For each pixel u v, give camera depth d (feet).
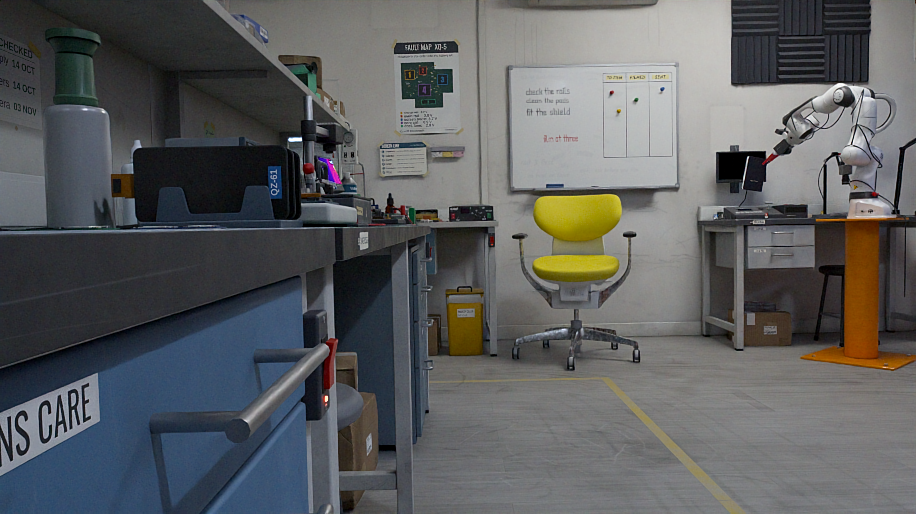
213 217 2.110
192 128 6.119
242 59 5.173
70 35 2.129
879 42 14.834
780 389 10.106
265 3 14.634
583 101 14.757
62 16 4.062
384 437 7.571
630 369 11.683
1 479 0.545
